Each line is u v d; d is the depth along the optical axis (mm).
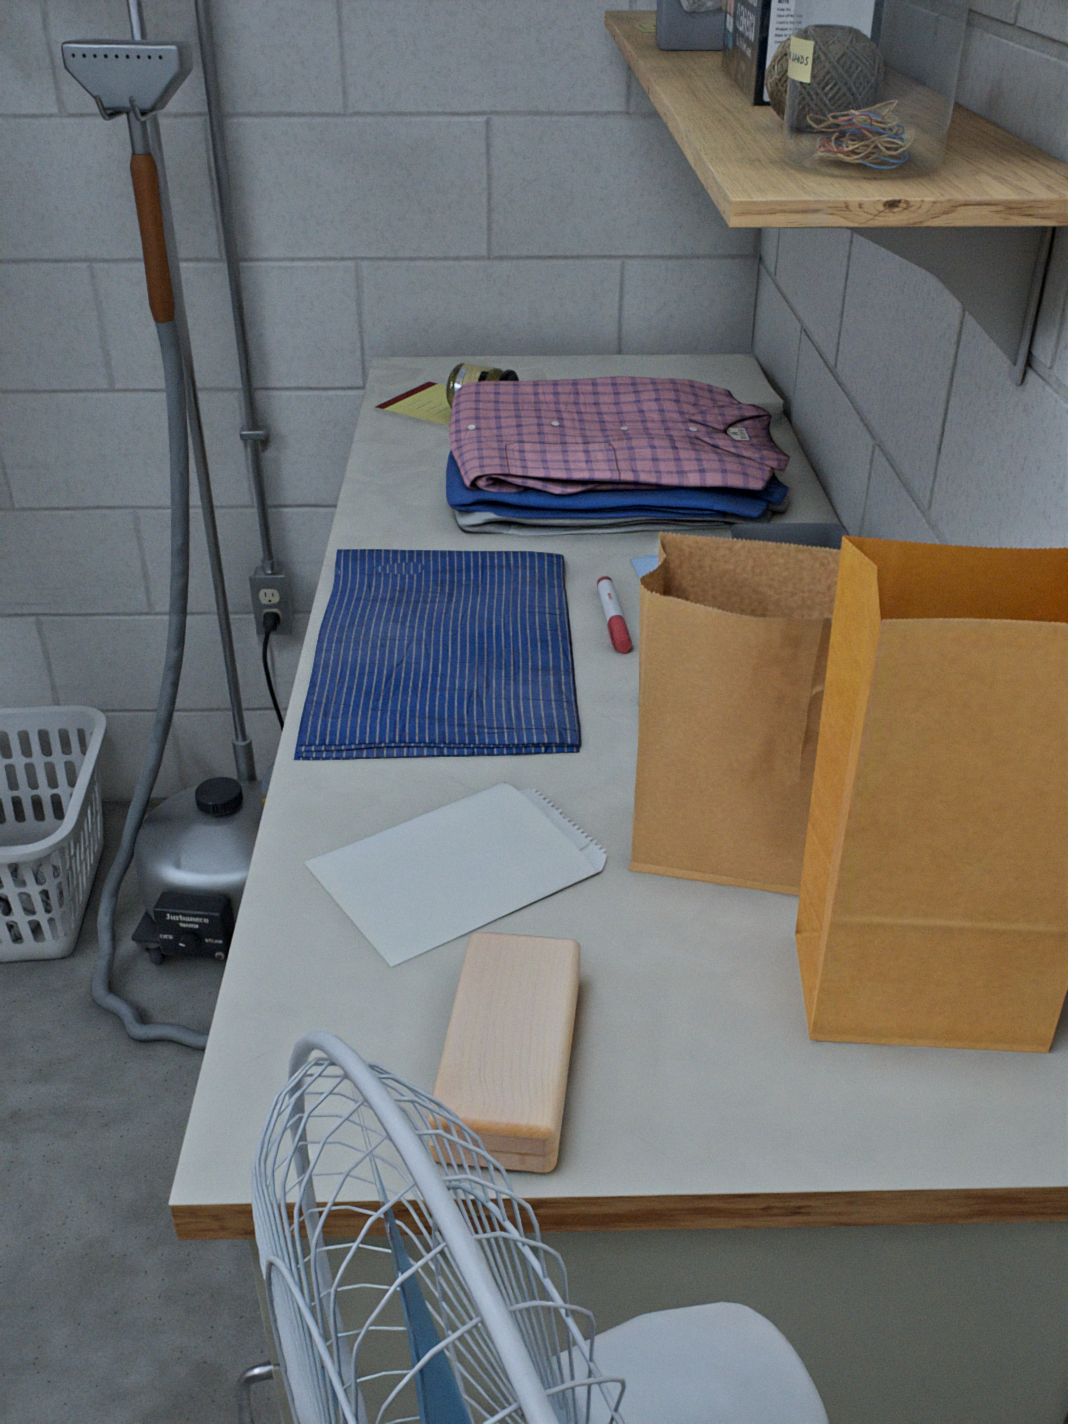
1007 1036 864
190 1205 776
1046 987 838
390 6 1837
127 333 2075
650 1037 882
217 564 2015
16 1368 1607
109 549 2276
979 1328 888
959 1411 943
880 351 1390
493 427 1614
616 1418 430
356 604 1371
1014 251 962
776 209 829
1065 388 943
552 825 1054
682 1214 790
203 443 1914
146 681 2421
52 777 2533
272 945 956
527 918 981
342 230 1998
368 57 1871
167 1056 2023
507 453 1544
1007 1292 866
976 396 1111
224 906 2012
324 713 1198
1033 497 994
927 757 756
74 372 2106
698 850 1001
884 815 778
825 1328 884
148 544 2272
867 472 1447
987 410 1086
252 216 1984
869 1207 791
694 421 1650
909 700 736
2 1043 2045
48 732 2477
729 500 1524
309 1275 838
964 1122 823
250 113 1907
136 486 2214
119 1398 1576
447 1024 892
